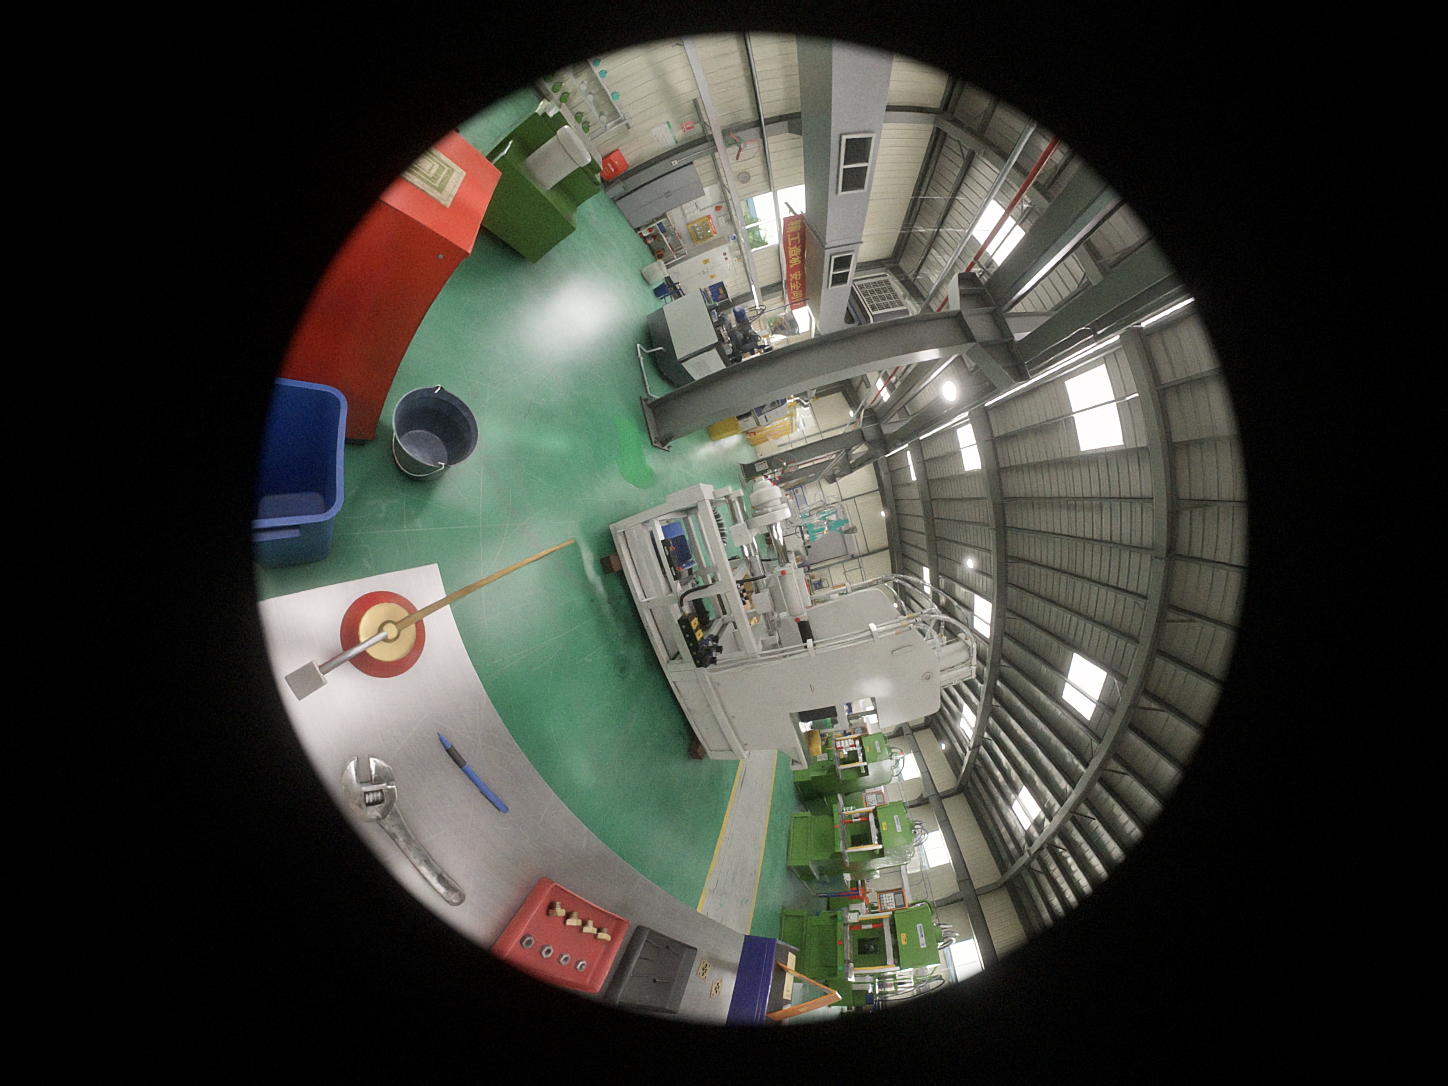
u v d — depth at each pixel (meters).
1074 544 3.754
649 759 1.195
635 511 1.975
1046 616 4.724
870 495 17.719
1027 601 5.572
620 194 2.454
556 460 1.282
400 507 0.459
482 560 0.757
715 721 1.563
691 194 2.935
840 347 2.244
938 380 7.823
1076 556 3.718
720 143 1.867
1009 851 3.172
